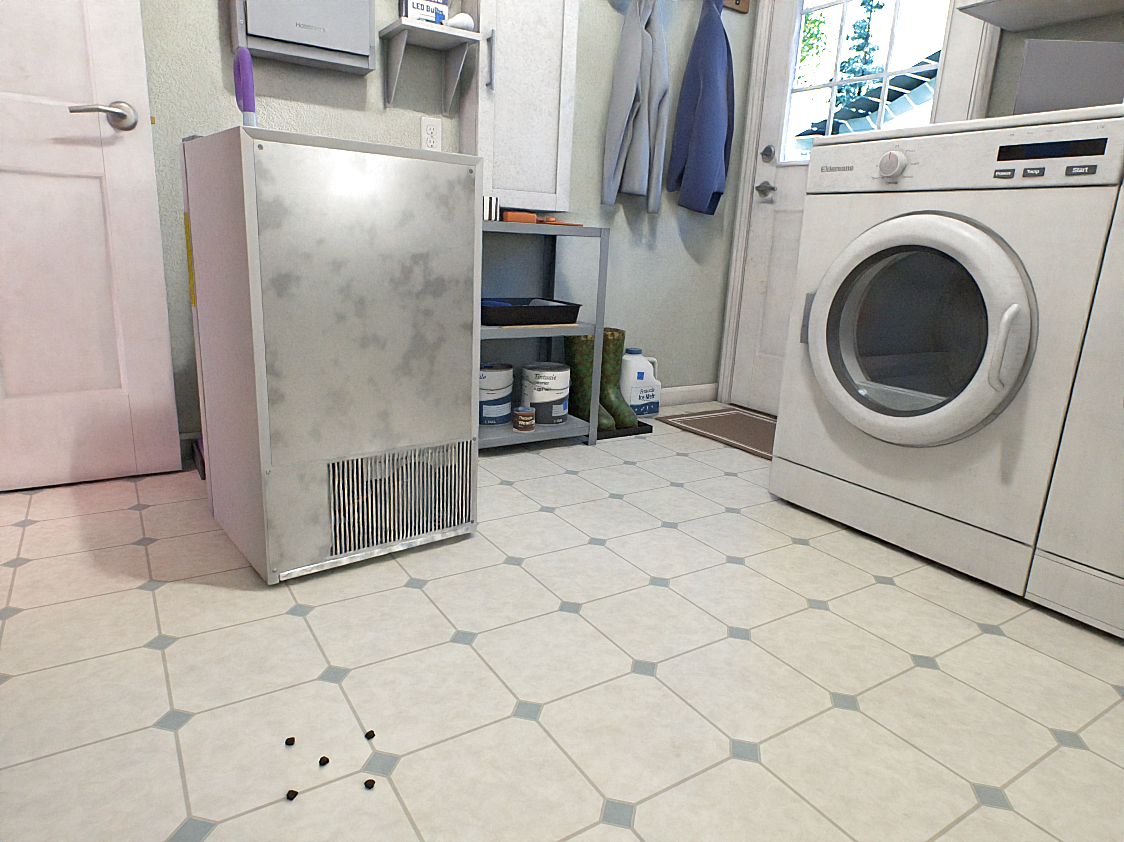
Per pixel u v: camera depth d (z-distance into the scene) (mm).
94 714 1018
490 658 1200
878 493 1729
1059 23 2000
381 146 1322
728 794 928
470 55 2220
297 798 887
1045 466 1408
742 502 1995
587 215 2682
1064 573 1399
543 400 2409
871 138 1651
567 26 2307
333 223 1298
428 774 936
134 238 1810
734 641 1289
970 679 1209
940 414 1530
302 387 1329
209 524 1675
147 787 892
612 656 1223
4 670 1105
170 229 1960
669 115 2777
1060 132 1327
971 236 1446
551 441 2500
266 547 1355
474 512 1652
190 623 1260
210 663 1149
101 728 991
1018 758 1022
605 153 2567
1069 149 1317
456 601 1380
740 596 1456
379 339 1406
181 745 966
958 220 1487
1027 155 1377
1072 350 1349
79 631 1219
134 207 1794
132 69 1726
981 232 1449
